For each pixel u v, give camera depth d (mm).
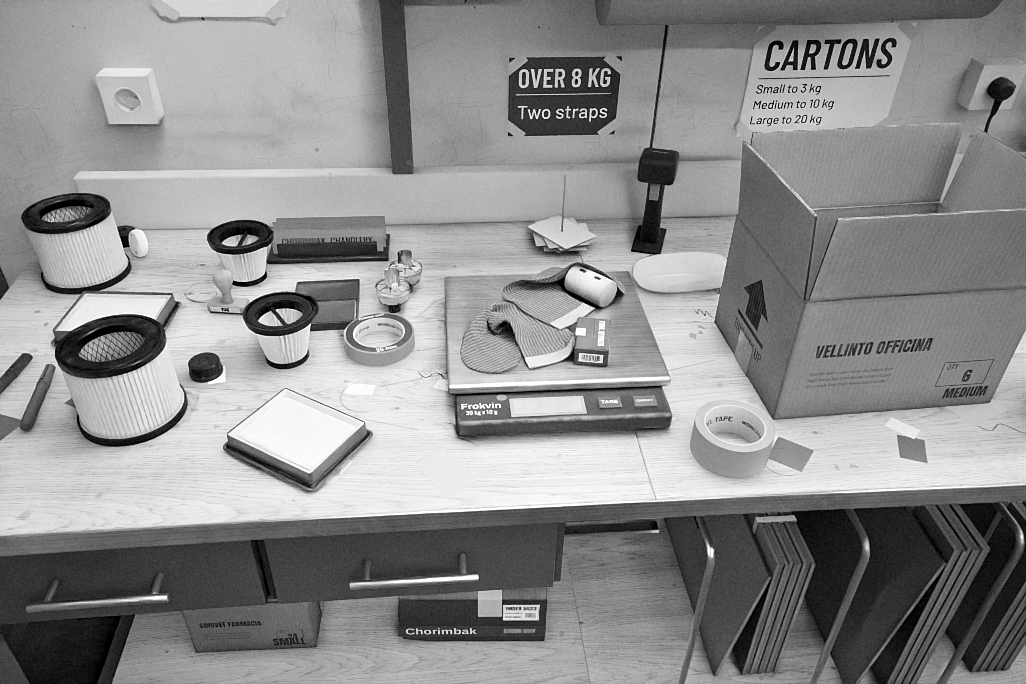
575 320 1272
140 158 1560
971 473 1095
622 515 1056
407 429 1143
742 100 1591
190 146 1554
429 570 1128
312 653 1663
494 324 1224
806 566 1453
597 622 1730
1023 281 1078
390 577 1129
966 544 1383
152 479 1060
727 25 1504
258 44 1455
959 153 1700
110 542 1005
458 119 1565
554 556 1132
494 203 1614
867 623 1573
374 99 1529
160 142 1545
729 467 1068
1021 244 1033
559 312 1284
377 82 1511
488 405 1136
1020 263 1055
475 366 1174
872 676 1647
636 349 1220
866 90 1597
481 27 1469
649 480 1076
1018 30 1559
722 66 1548
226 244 1436
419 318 1364
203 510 1019
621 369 1180
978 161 1208
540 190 1606
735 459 1058
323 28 1448
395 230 1608
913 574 1460
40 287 1419
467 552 1112
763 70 1556
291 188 1560
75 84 1472
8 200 1590
